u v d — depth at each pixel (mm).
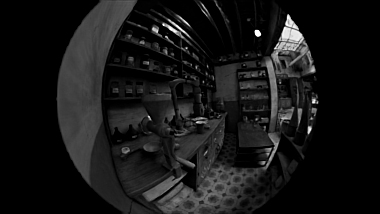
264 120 1380
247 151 913
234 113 2074
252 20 590
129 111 602
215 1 444
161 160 315
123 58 531
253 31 862
